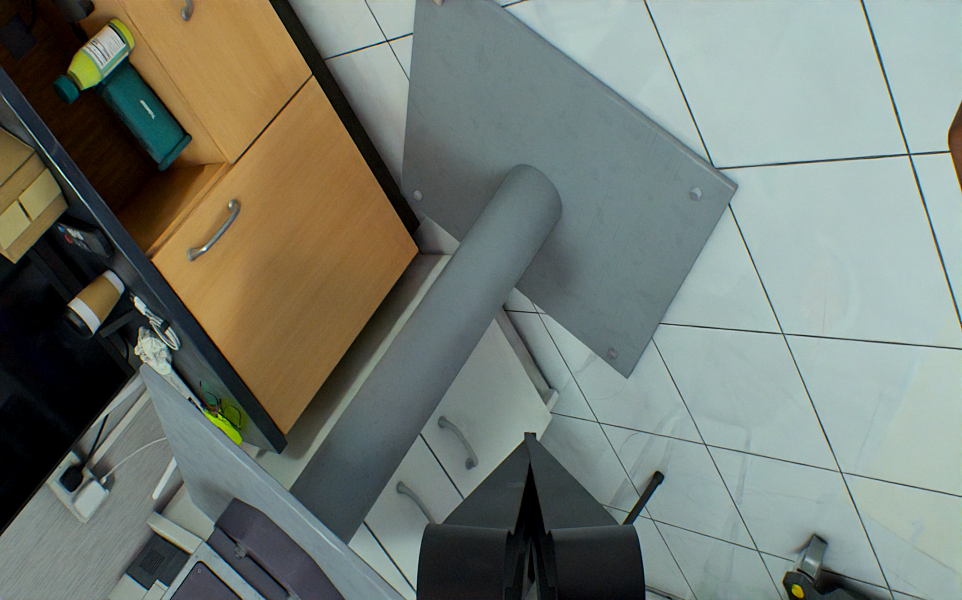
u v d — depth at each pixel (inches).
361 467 56.17
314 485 55.35
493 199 65.83
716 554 86.93
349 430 56.99
